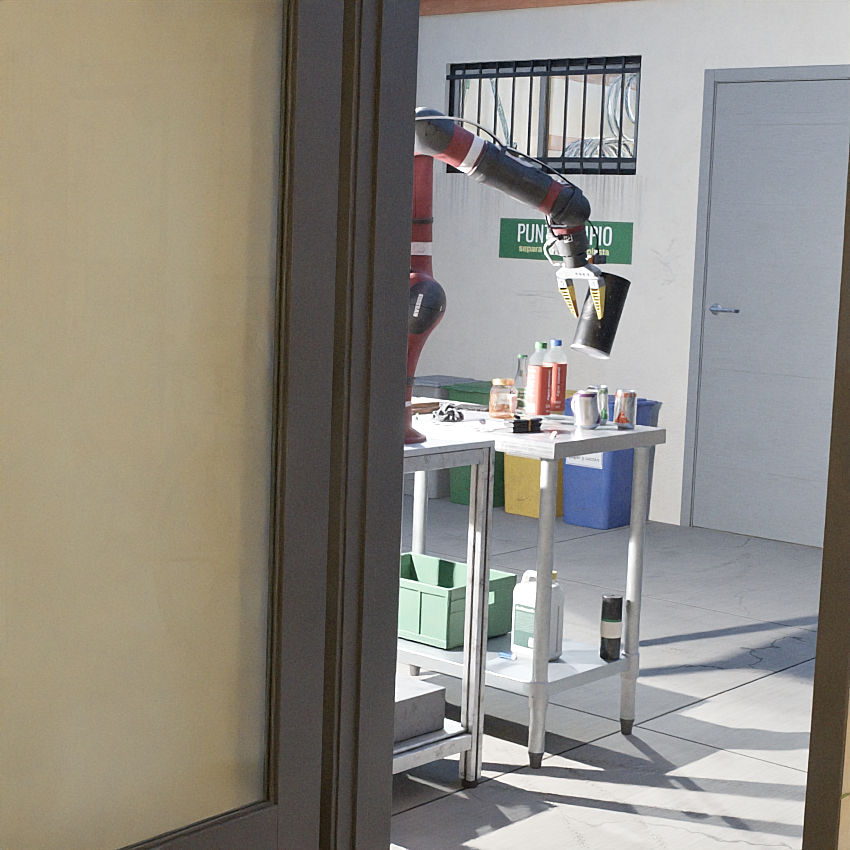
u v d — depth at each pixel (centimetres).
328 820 311.5
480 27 819.7
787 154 712.4
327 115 286.9
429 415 443.6
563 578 637.0
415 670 491.4
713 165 737.2
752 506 735.8
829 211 701.1
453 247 841.1
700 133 740.5
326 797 311.4
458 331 842.7
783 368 720.5
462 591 439.5
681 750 430.0
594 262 404.9
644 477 432.8
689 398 752.5
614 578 640.3
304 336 288.2
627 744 433.5
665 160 753.7
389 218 304.5
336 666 307.4
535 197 380.1
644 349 768.4
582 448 405.1
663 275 758.7
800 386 715.9
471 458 381.1
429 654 433.6
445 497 815.9
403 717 381.4
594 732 443.0
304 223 285.2
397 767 373.4
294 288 284.9
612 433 418.8
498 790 394.6
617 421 429.4
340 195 298.3
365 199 299.0
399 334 310.1
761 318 726.4
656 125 755.6
